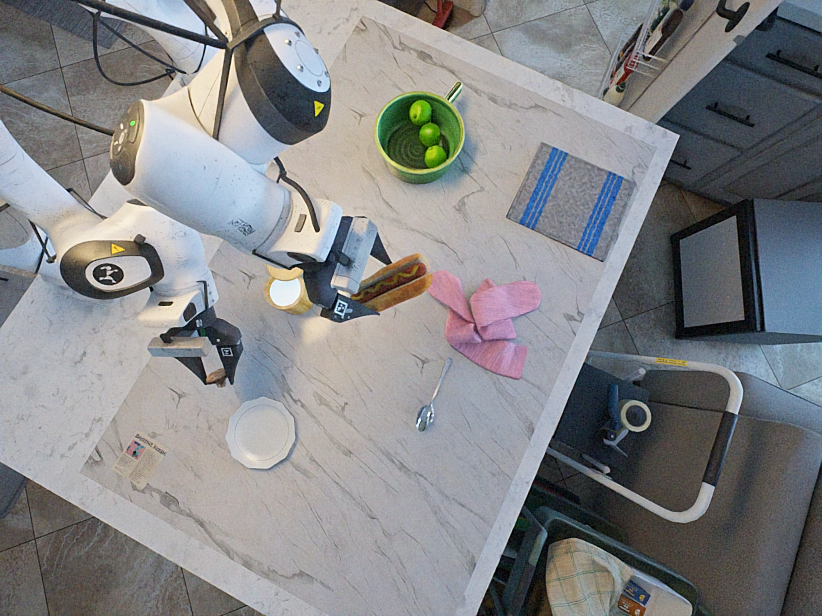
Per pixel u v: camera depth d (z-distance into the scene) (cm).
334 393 81.0
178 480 77.8
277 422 79.4
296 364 82.0
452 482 78.3
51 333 82.7
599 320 84.4
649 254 182.8
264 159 37.0
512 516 77.5
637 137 91.9
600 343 175.4
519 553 96.3
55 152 188.5
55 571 157.3
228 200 31.7
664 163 90.9
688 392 131.4
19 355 81.8
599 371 126.5
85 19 200.9
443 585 75.1
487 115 92.4
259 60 28.1
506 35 202.3
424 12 204.1
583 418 123.9
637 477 136.2
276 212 35.3
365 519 77.0
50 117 191.6
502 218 88.0
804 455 91.2
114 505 77.0
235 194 32.0
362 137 91.0
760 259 138.0
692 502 110.5
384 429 79.9
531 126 92.0
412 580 75.2
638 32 152.4
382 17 96.8
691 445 119.8
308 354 82.3
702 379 128.1
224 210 32.0
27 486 162.7
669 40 135.6
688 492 113.2
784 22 104.7
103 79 195.5
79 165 187.4
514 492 78.2
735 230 146.1
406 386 81.4
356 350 82.6
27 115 191.6
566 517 96.6
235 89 29.8
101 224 47.4
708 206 187.3
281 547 75.9
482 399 81.1
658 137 92.0
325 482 78.0
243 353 82.2
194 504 77.1
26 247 62.0
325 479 78.1
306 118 31.9
